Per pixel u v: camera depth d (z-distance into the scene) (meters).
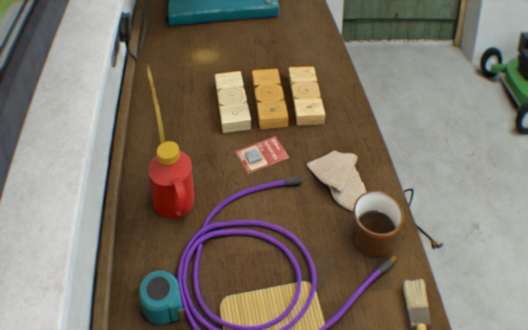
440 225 2.183
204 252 0.874
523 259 2.032
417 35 3.204
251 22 1.405
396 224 0.881
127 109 1.114
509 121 2.698
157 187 0.891
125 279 0.833
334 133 1.084
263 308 0.794
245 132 1.086
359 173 1.003
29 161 0.709
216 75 1.191
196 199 0.957
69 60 0.894
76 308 0.696
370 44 3.201
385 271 0.844
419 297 0.790
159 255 0.868
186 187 0.905
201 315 0.790
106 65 0.890
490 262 2.033
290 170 1.009
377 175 0.999
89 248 0.808
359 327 0.773
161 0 1.511
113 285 0.824
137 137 1.077
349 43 3.201
